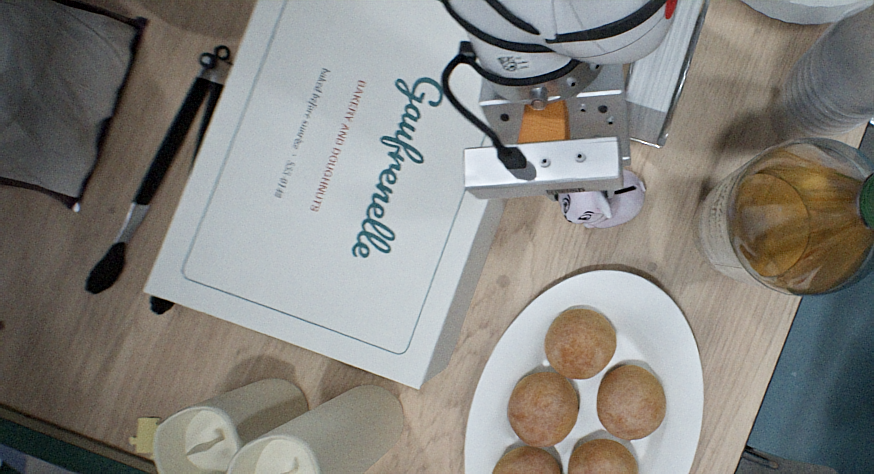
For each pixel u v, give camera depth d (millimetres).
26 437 517
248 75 463
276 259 457
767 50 538
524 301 529
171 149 519
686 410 508
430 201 459
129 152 534
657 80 407
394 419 502
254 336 527
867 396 766
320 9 465
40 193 532
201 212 459
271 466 408
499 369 509
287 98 462
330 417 430
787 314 528
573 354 474
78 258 530
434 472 522
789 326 528
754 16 539
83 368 526
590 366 478
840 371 803
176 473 441
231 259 457
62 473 513
